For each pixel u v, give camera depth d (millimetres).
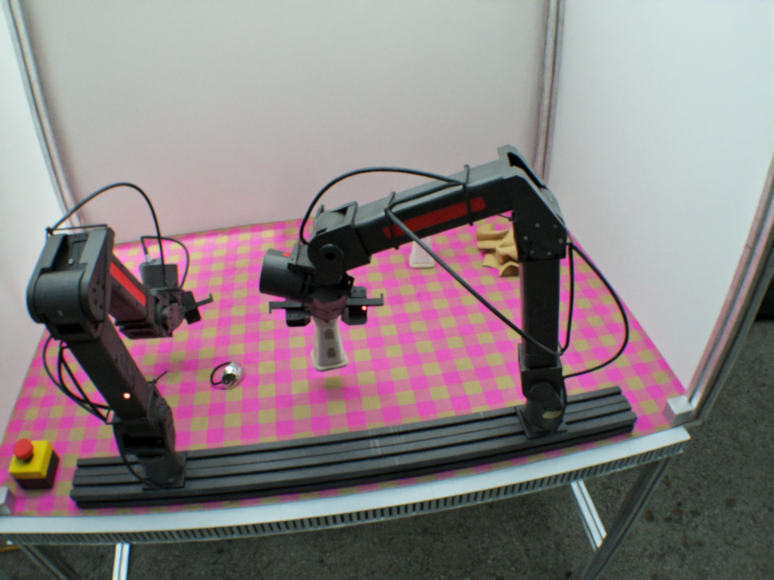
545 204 598
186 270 929
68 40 1080
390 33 1230
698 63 784
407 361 1057
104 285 580
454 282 1250
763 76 643
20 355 1019
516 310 1167
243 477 807
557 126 1385
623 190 1115
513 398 975
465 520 1612
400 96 1332
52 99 1155
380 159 1429
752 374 2010
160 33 1127
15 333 1009
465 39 1265
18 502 784
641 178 1038
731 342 783
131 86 1187
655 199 1000
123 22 1089
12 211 1035
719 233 820
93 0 1039
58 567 914
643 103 978
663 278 1010
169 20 1113
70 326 577
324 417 953
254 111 1291
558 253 636
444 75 1315
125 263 1353
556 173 1441
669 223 965
